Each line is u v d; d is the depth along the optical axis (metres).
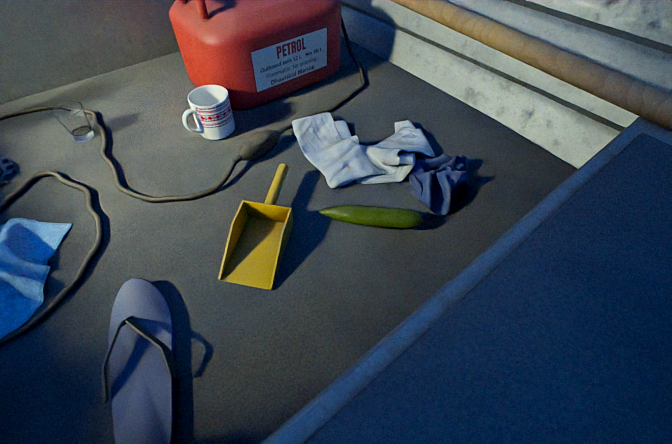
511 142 0.772
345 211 0.601
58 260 0.562
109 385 0.448
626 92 0.493
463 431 0.239
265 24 0.718
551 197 0.390
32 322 0.488
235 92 0.774
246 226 0.608
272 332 0.495
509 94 0.792
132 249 0.578
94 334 0.488
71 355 0.470
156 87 0.883
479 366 0.266
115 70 0.930
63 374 0.455
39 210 0.626
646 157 0.422
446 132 0.789
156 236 0.595
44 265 0.543
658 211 0.368
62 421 0.422
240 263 0.563
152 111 0.819
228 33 0.690
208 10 0.712
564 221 0.357
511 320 0.289
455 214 0.638
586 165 0.426
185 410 0.432
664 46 0.593
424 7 0.685
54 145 0.737
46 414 0.426
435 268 0.566
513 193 0.674
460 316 0.291
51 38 0.811
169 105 0.835
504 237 0.355
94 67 0.898
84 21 0.829
